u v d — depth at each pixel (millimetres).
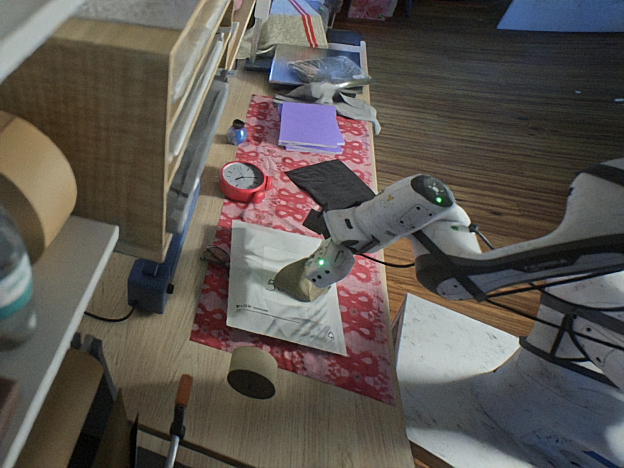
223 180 1398
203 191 1438
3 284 405
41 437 628
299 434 926
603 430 1028
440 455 1073
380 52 3977
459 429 1111
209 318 1109
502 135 3091
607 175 786
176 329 1090
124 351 1052
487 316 2119
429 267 858
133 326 1097
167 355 1044
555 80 3571
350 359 1036
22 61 540
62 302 511
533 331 1037
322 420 945
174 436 824
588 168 813
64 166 503
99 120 555
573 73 3633
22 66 544
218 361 1033
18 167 457
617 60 3736
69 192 512
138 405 966
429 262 861
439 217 887
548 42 4009
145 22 533
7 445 408
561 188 2726
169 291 1085
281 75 1860
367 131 1662
